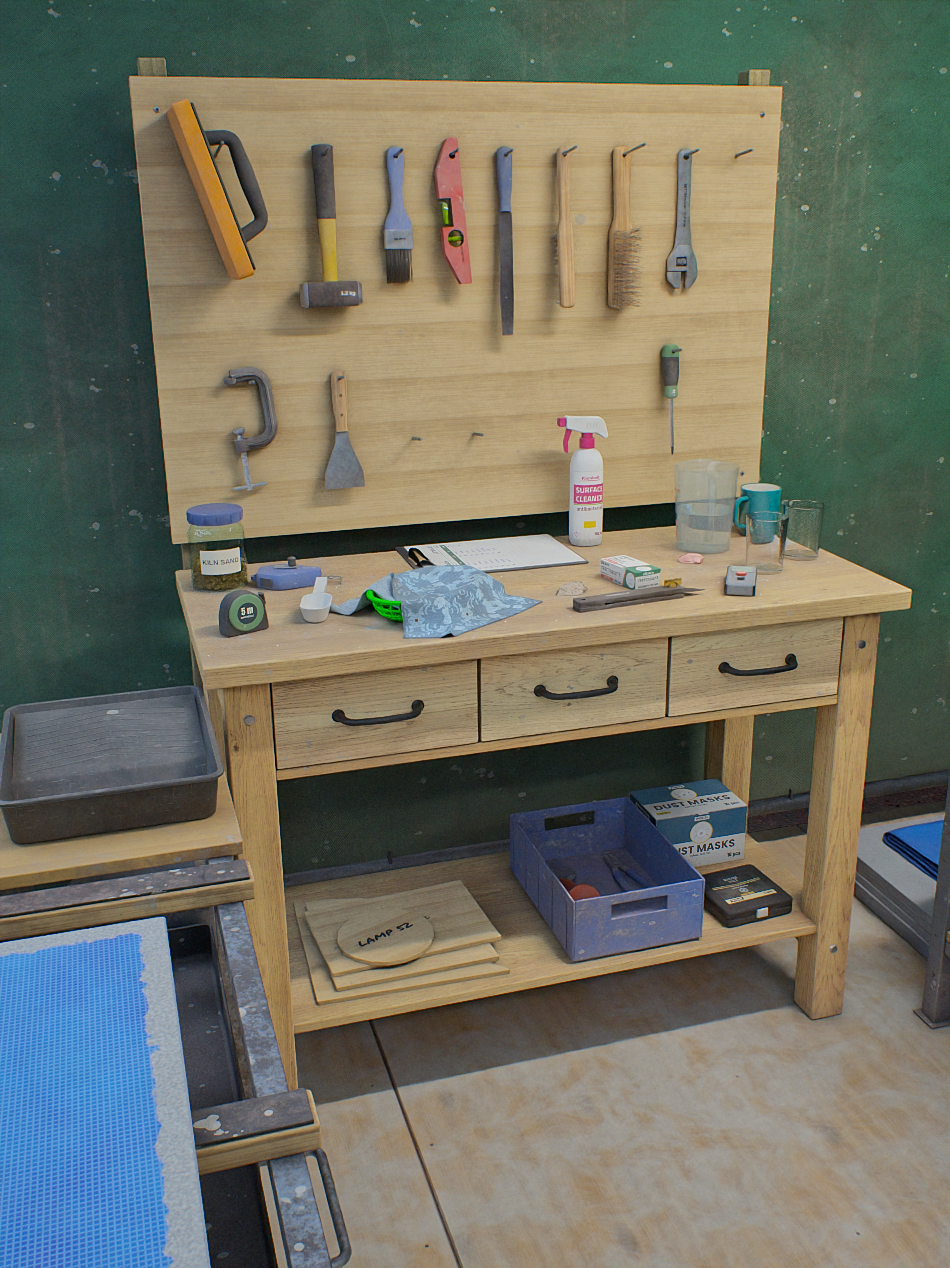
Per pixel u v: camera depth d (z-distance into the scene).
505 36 2.333
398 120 2.195
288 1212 1.008
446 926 2.352
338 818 2.723
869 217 2.660
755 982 2.572
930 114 2.628
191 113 1.967
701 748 2.947
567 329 2.401
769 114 2.389
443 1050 2.377
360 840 2.753
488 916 2.434
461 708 2.019
